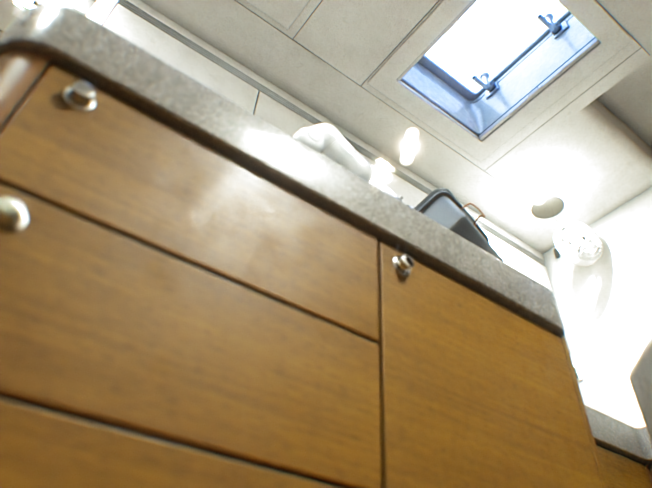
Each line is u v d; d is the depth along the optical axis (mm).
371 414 697
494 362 933
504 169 2414
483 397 861
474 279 1014
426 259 969
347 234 870
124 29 1737
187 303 616
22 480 433
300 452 603
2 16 1593
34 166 589
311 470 600
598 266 2528
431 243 985
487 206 2581
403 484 669
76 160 627
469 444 782
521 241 2751
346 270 820
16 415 454
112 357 530
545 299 1150
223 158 784
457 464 745
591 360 2346
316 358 691
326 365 695
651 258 2331
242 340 635
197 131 768
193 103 785
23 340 489
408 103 2160
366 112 2199
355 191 923
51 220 568
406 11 1895
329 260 808
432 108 2177
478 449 788
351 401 688
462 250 1042
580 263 2442
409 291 891
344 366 713
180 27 1929
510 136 2275
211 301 638
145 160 691
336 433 647
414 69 2278
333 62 2038
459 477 734
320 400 659
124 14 1777
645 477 1618
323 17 1912
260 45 1990
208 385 578
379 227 912
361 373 725
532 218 2639
